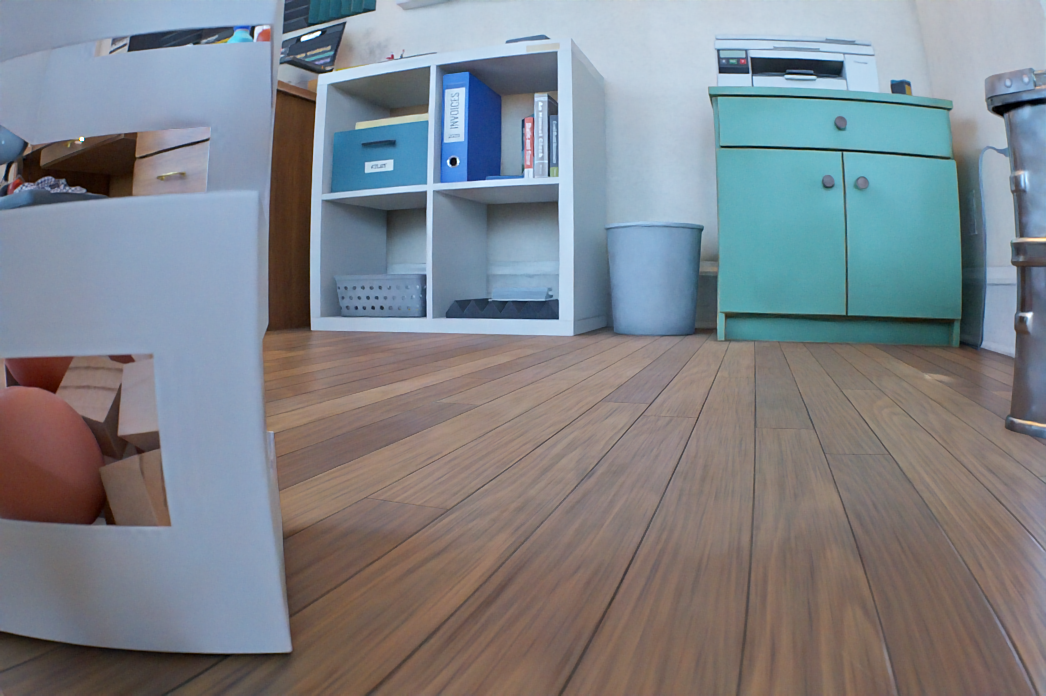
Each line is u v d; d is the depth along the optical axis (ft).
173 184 5.679
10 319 0.562
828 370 3.331
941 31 4.857
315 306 6.371
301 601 0.863
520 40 5.736
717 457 1.681
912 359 3.771
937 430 1.832
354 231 6.872
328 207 6.396
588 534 1.169
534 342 5.021
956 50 4.543
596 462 1.664
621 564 1.030
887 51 5.758
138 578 0.633
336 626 0.799
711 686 0.658
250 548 0.680
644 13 6.507
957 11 4.236
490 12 7.006
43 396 0.652
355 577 0.962
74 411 0.701
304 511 1.251
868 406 2.293
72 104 0.962
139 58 1.003
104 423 0.751
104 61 0.976
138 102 1.015
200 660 0.659
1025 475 1.265
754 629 0.783
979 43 3.902
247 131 1.098
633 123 6.661
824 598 0.846
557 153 5.745
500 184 5.728
